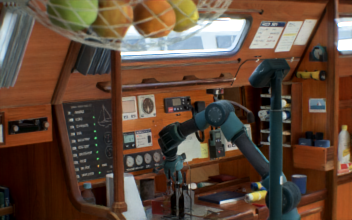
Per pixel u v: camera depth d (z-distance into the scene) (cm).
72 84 300.1
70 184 299.0
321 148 391.8
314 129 404.7
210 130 401.3
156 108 375.8
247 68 377.6
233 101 388.7
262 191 388.8
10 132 282.9
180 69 341.4
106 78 311.6
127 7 112.7
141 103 367.0
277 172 302.0
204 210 367.8
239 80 379.3
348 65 449.7
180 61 337.9
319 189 405.8
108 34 113.0
